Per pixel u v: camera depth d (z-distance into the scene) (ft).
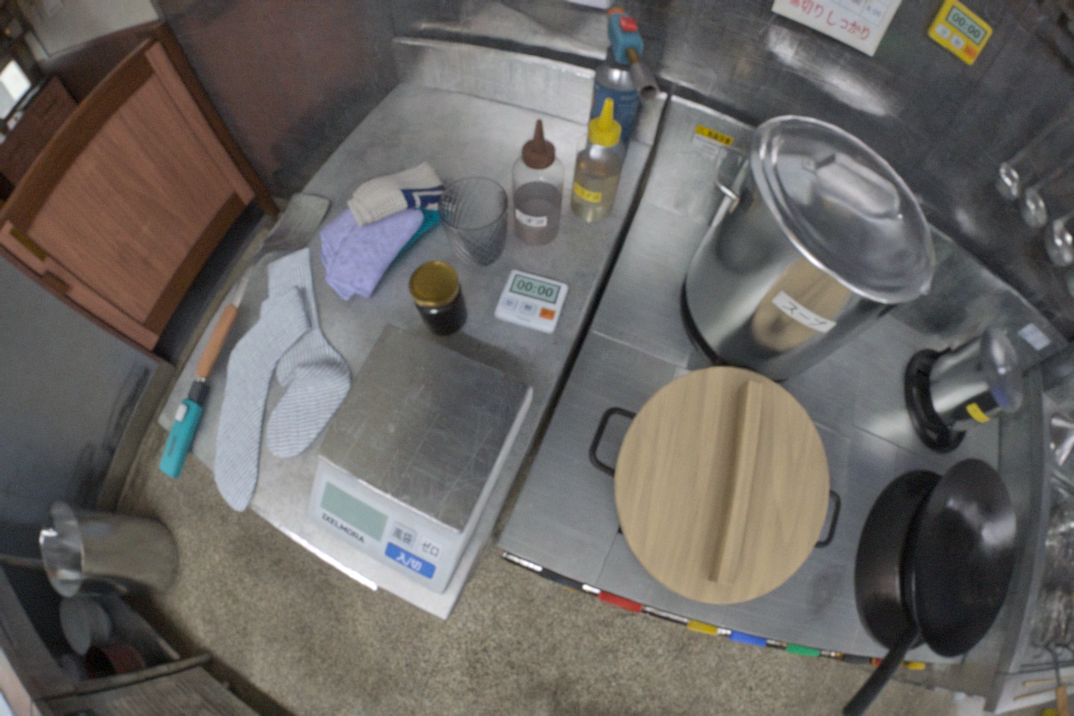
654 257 2.448
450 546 1.323
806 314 1.439
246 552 3.643
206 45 2.653
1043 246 1.258
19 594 1.902
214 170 4.006
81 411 3.019
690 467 1.663
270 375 1.656
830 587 1.723
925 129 1.345
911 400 2.069
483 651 3.404
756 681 3.192
